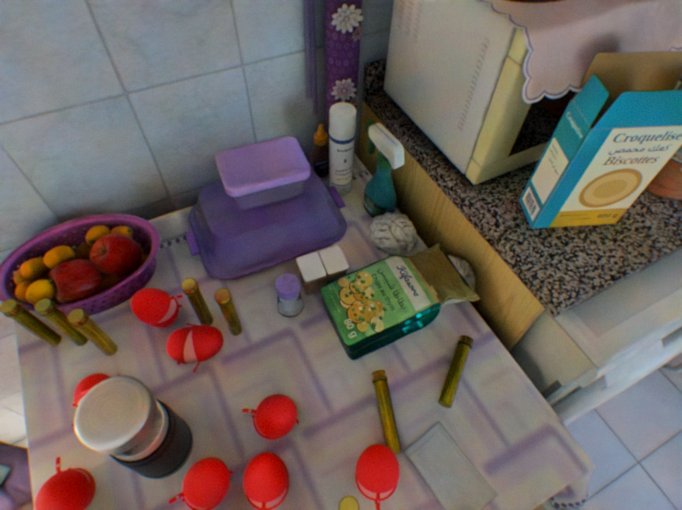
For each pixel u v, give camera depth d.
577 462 0.663
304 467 0.645
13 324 0.979
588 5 0.596
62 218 0.838
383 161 0.807
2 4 0.563
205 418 0.681
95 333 0.672
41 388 0.698
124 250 0.750
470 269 0.797
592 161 0.617
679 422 1.448
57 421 0.670
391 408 0.680
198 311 0.723
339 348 0.756
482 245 0.768
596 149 0.598
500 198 0.772
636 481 1.340
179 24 0.681
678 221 0.756
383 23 0.855
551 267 0.689
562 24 0.566
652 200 0.783
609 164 0.625
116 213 0.889
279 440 0.666
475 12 0.618
